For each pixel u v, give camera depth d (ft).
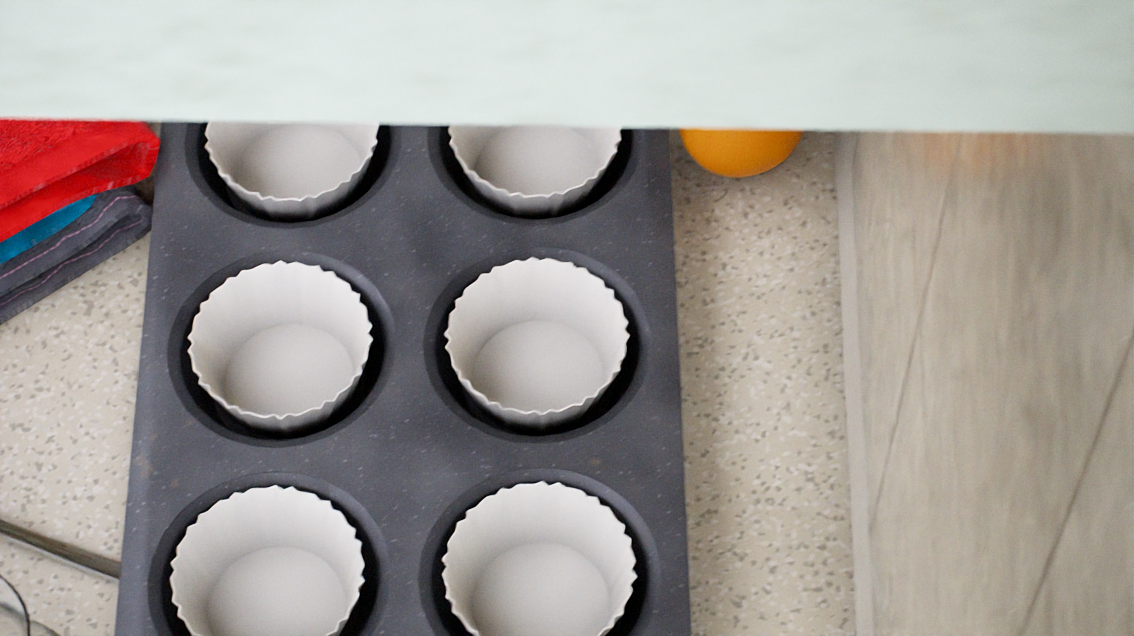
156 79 0.960
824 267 2.972
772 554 2.768
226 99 0.971
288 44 0.939
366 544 2.695
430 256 2.873
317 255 2.875
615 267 2.866
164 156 2.948
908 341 2.422
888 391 2.585
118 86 0.964
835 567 2.759
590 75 0.953
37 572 2.755
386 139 2.990
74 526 2.785
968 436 2.016
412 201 2.914
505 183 3.021
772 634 2.716
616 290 2.857
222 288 2.830
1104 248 1.479
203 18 0.927
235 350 2.892
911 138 2.423
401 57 0.945
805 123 0.978
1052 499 1.637
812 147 3.066
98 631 2.717
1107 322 1.467
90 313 2.935
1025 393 1.748
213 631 2.703
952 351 2.116
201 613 2.693
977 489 1.964
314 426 2.809
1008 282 1.828
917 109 0.969
